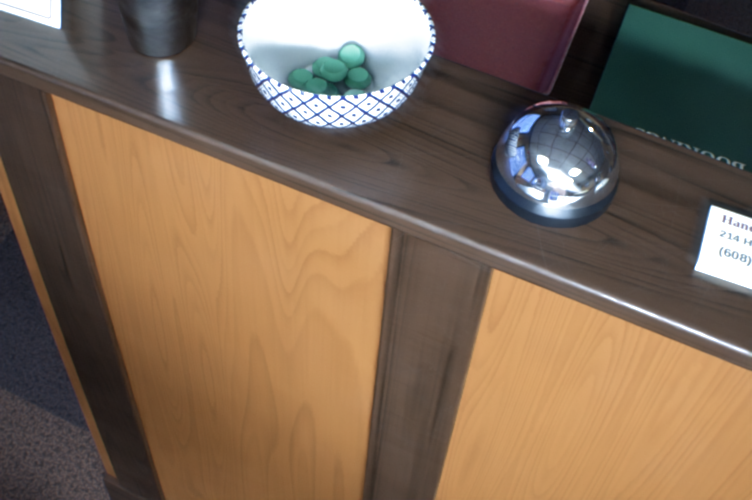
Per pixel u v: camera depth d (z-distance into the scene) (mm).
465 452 1001
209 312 1013
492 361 859
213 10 773
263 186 814
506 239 659
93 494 1669
